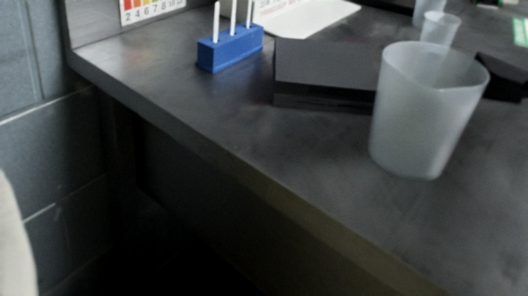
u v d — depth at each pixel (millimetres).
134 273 860
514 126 498
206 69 581
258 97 530
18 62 594
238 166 434
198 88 543
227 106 509
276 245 553
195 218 674
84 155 748
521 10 868
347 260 473
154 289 993
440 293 314
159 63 598
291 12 783
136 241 826
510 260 334
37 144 666
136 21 697
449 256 335
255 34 624
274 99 510
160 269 1078
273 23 732
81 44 632
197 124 475
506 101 548
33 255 739
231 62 599
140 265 866
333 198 385
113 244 902
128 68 581
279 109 508
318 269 511
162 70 580
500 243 348
